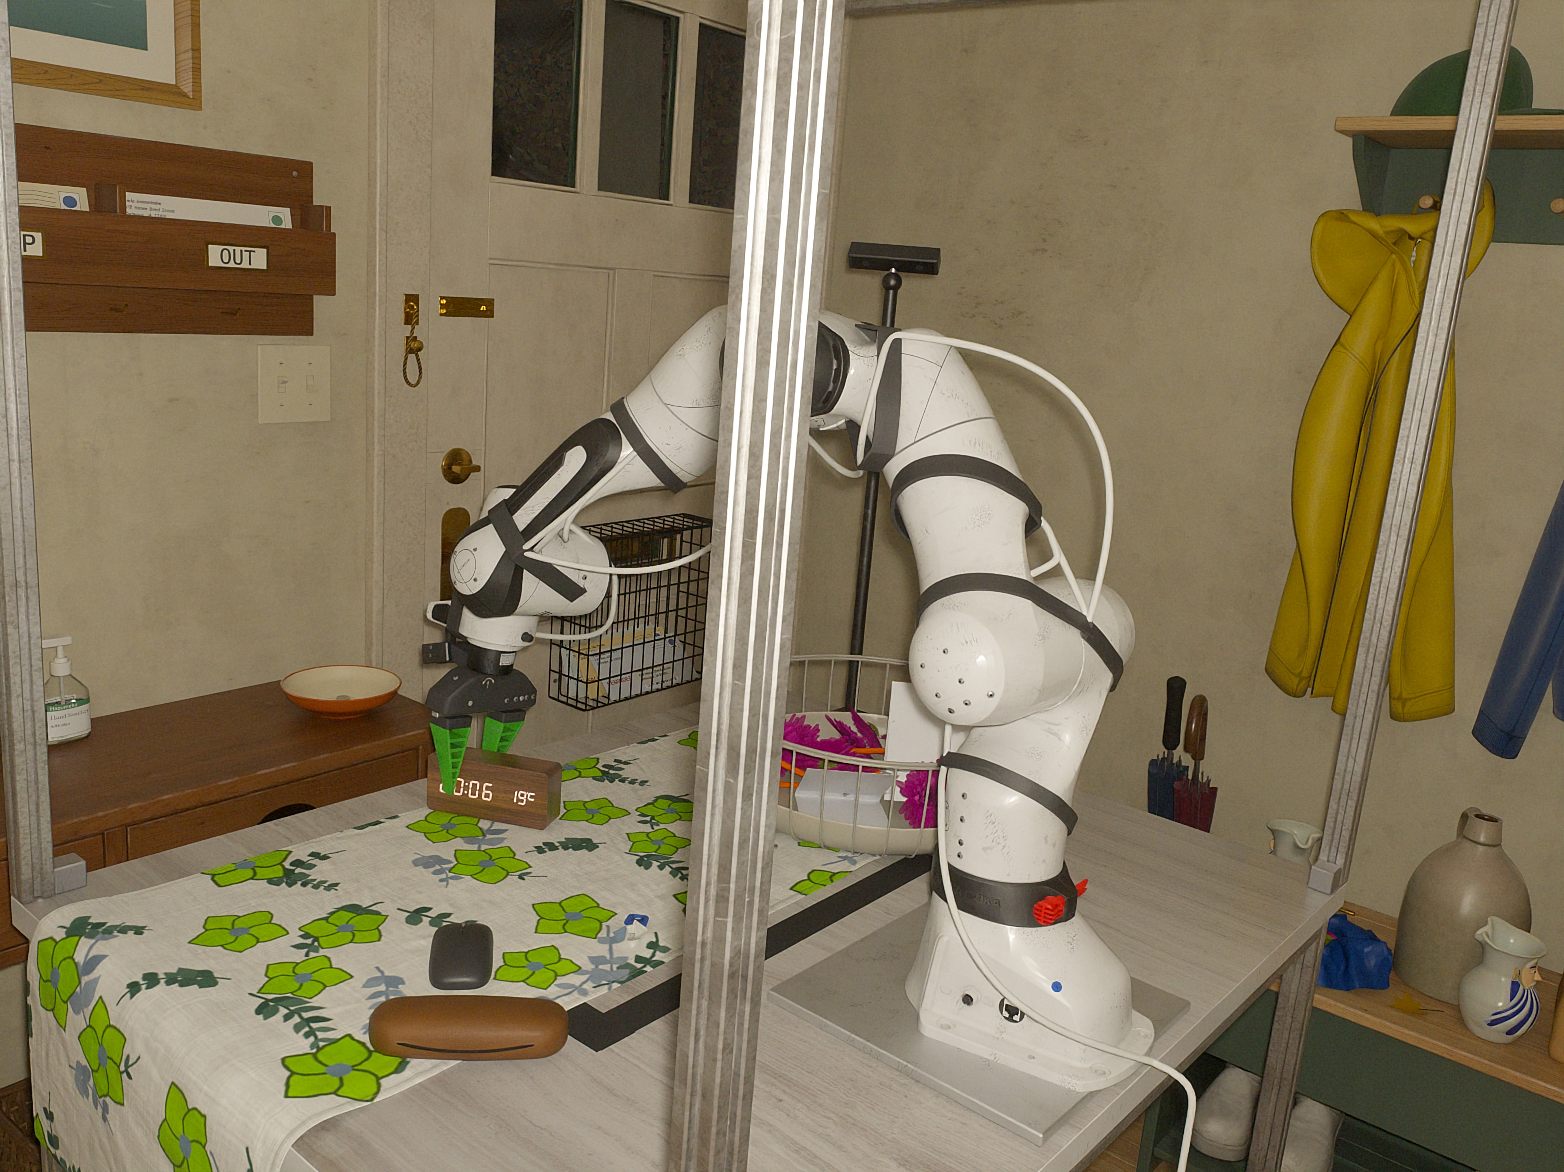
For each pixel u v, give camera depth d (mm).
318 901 1290
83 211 1559
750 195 554
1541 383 2034
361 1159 934
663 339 2504
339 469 1998
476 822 1497
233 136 1766
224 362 1821
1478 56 1318
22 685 1199
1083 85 2437
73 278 1565
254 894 1293
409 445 2068
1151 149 2372
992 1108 1034
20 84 1555
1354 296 2101
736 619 592
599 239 2310
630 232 2364
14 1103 1718
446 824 1486
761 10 538
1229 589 2388
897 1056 1093
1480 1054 1845
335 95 1868
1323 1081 2018
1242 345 2316
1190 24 2300
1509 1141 1859
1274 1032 1573
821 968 1222
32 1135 1747
